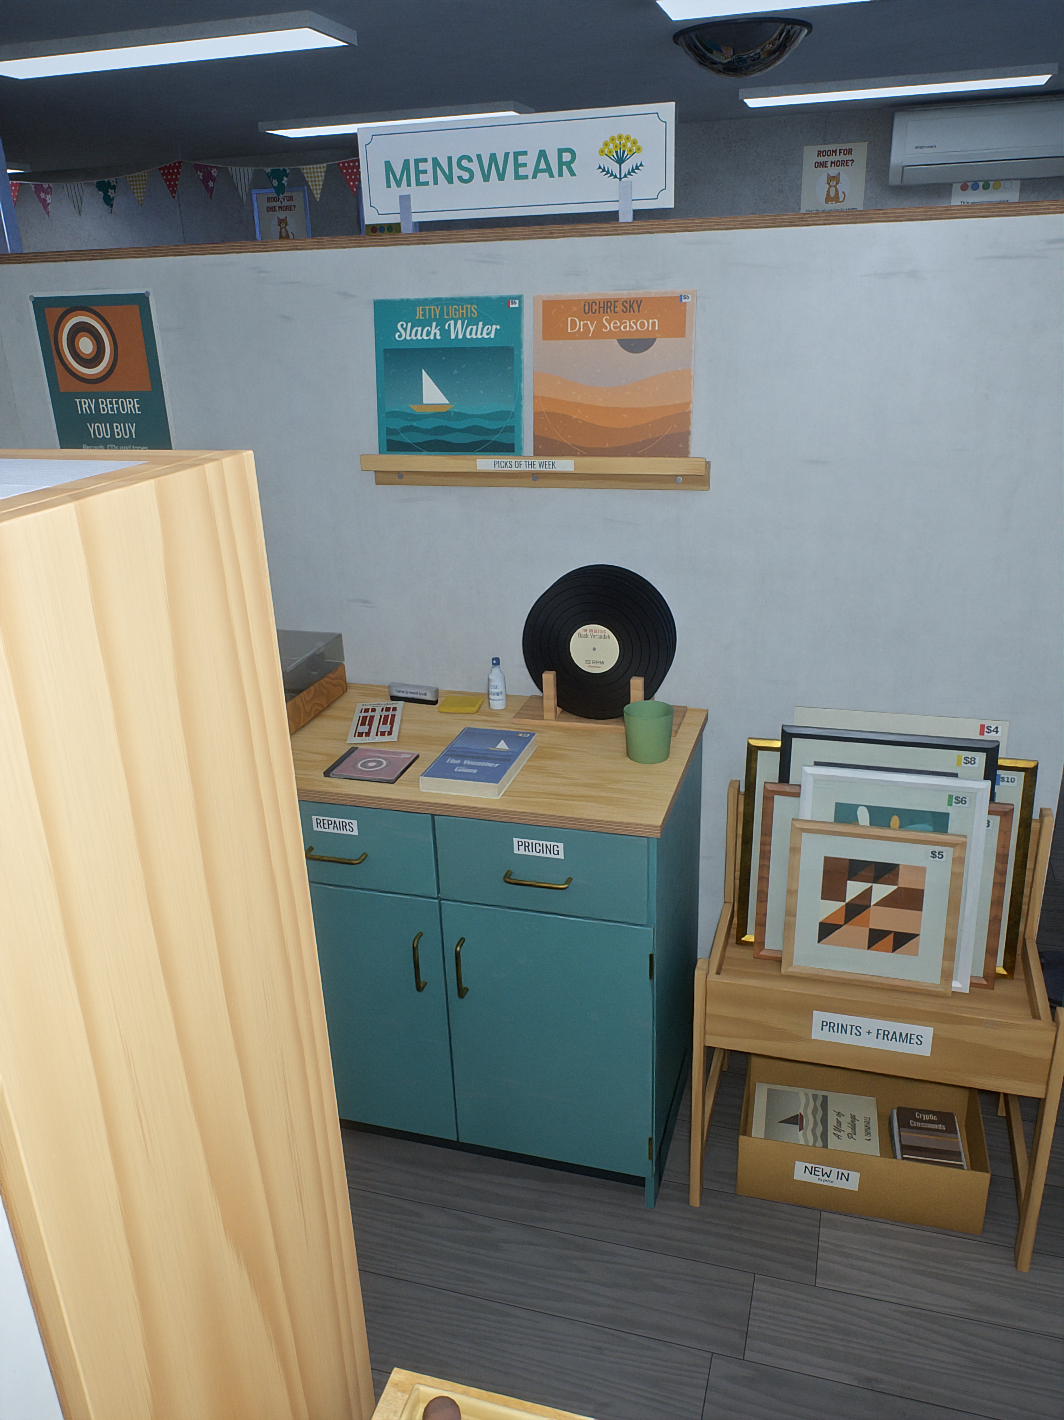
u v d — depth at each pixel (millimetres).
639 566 2253
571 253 2066
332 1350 859
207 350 2350
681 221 1988
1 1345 502
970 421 1977
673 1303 1968
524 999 2045
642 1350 1884
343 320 2240
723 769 2366
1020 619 2078
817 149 5315
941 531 2060
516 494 2271
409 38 3343
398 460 2238
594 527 2250
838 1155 2097
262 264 2246
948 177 5079
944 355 1950
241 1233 708
